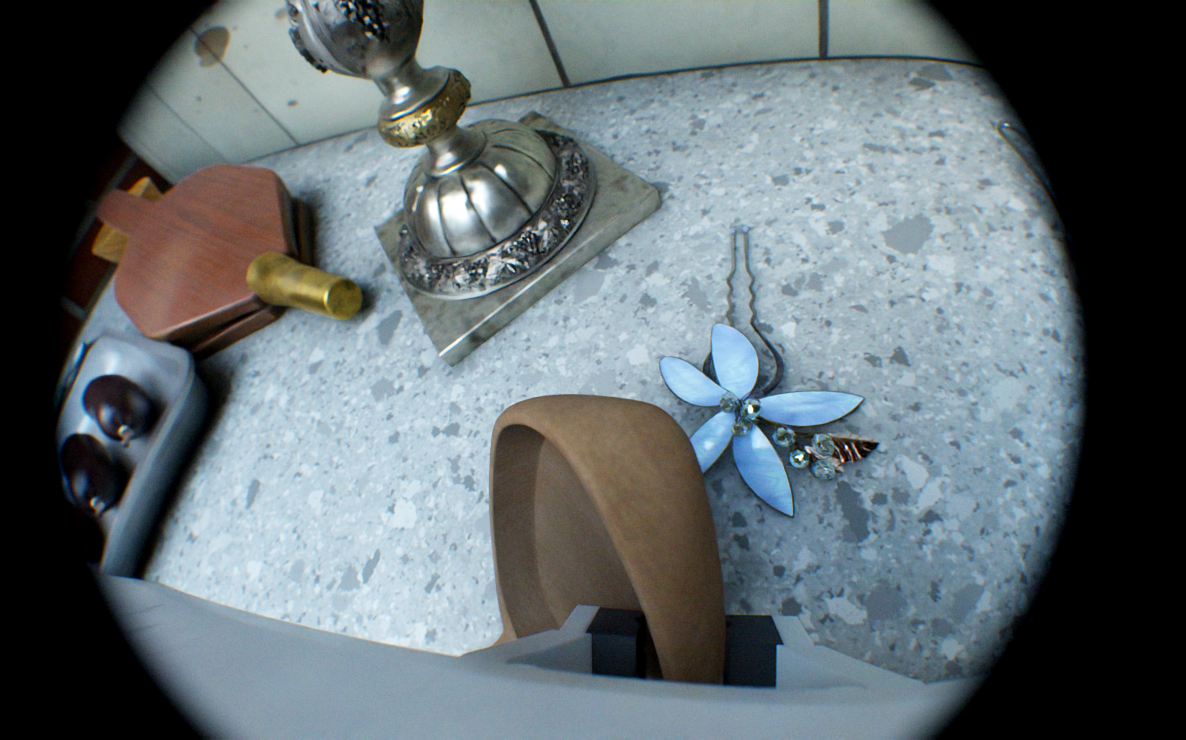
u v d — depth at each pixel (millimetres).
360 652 51
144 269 288
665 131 225
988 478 112
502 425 101
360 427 206
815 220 170
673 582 61
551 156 203
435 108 163
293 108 364
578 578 116
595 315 187
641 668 86
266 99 361
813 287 158
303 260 279
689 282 178
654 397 161
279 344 263
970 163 156
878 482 123
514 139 192
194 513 224
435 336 200
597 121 250
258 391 250
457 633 146
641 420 68
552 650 72
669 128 225
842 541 120
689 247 185
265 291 251
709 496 139
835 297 153
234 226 284
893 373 135
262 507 206
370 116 350
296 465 210
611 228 195
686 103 230
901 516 117
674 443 67
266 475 215
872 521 119
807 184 179
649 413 70
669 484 64
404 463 187
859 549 117
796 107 201
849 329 146
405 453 189
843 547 119
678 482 65
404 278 228
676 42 229
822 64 209
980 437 117
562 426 68
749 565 126
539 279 194
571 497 110
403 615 156
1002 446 114
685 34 224
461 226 189
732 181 194
